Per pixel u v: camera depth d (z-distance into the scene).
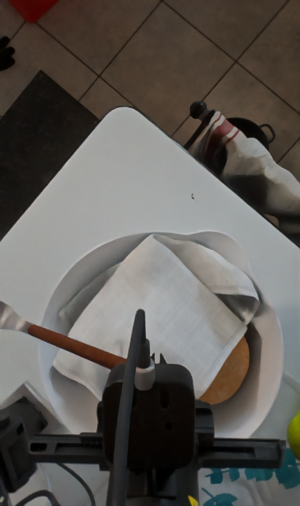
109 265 0.529
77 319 0.535
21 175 1.424
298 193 0.662
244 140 0.661
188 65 1.360
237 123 1.240
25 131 1.418
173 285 0.470
